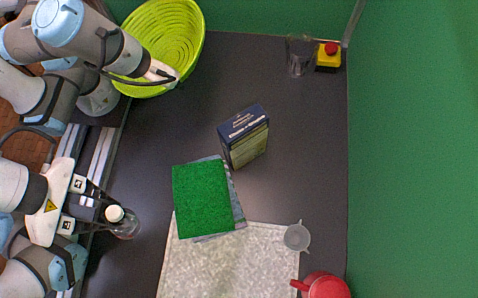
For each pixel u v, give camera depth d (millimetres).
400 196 425
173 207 686
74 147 716
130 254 648
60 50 296
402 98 452
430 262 321
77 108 740
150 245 655
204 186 658
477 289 232
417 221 366
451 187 303
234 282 620
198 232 618
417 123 397
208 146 742
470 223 262
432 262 317
